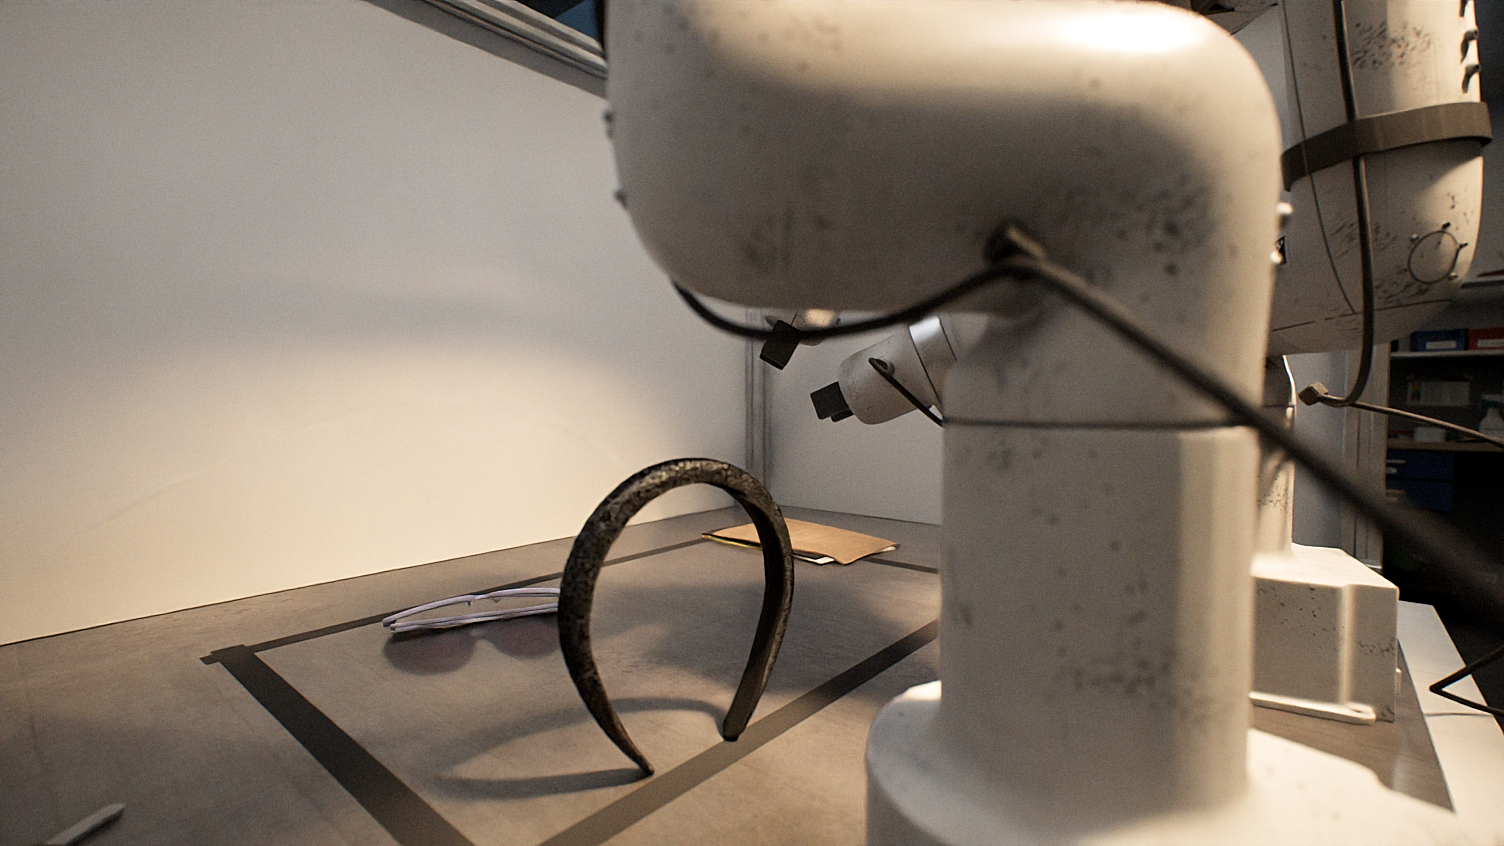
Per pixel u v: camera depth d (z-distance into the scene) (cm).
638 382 95.6
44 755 34.7
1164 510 15.3
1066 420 15.9
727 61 14.7
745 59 14.7
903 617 55.6
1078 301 12.4
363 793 30.9
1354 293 32.6
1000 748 17.2
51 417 51.5
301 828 28.5
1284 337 36.9
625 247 93.2
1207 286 15.2
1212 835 15.6
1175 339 15.2
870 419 46.3
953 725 18.9
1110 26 15.4
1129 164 15.0
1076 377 15.8
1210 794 15.8
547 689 42.0
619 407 93.2
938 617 55.5
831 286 17.0
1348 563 42.4
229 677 43.8
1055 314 16.6
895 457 98.8
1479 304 333.2
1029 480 16.5
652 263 97.0
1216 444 15.4
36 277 50.7
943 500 19.9
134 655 47.7
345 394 66.8
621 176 17.2
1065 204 15.4
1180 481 15.3
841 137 14.7
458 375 75.6
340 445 66.6
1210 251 15.1
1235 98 15.4
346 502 67.1
